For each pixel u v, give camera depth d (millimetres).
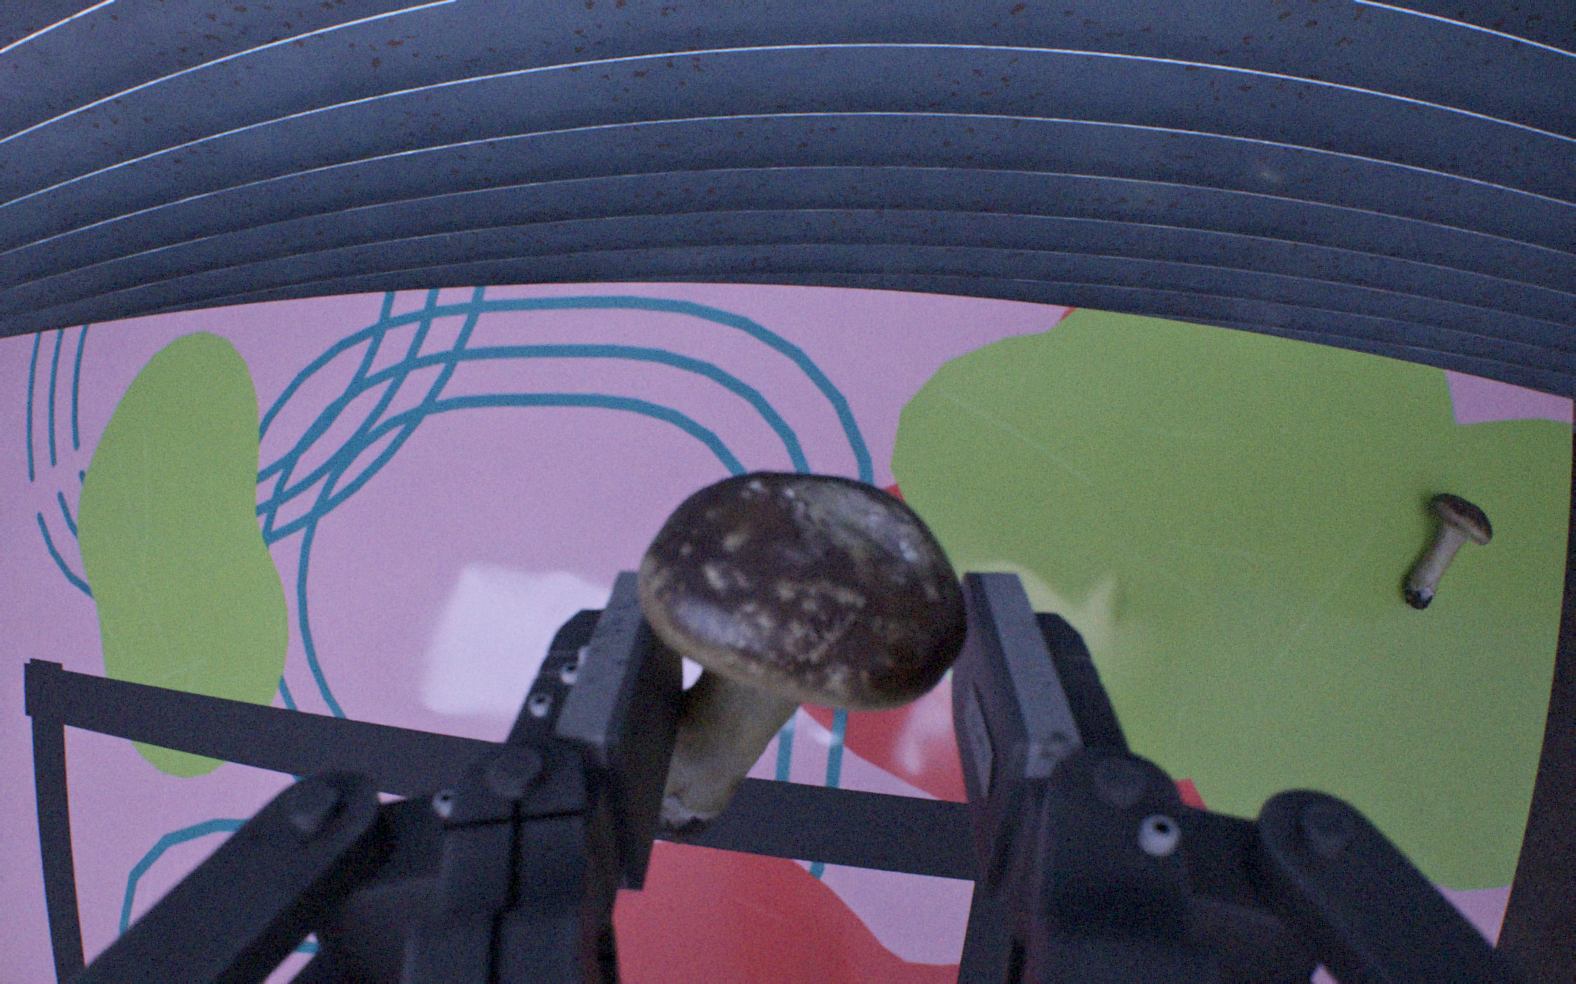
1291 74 341
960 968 416
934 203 582
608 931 87
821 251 706
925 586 94
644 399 420
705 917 440
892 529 97
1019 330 382
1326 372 352
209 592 483
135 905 522
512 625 445
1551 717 925
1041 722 81
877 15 355
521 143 514
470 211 624
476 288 432
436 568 451
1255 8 296
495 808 75
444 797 82
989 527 394
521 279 799
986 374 387
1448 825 358
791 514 94
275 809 76
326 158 515
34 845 541
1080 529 386
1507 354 660
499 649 448
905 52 390
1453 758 355
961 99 429
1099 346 375
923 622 93
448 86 436
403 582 455
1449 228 455
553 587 439
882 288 788
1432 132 349
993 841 87
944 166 523
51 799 531
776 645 89
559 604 439
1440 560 334
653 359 417
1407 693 358
